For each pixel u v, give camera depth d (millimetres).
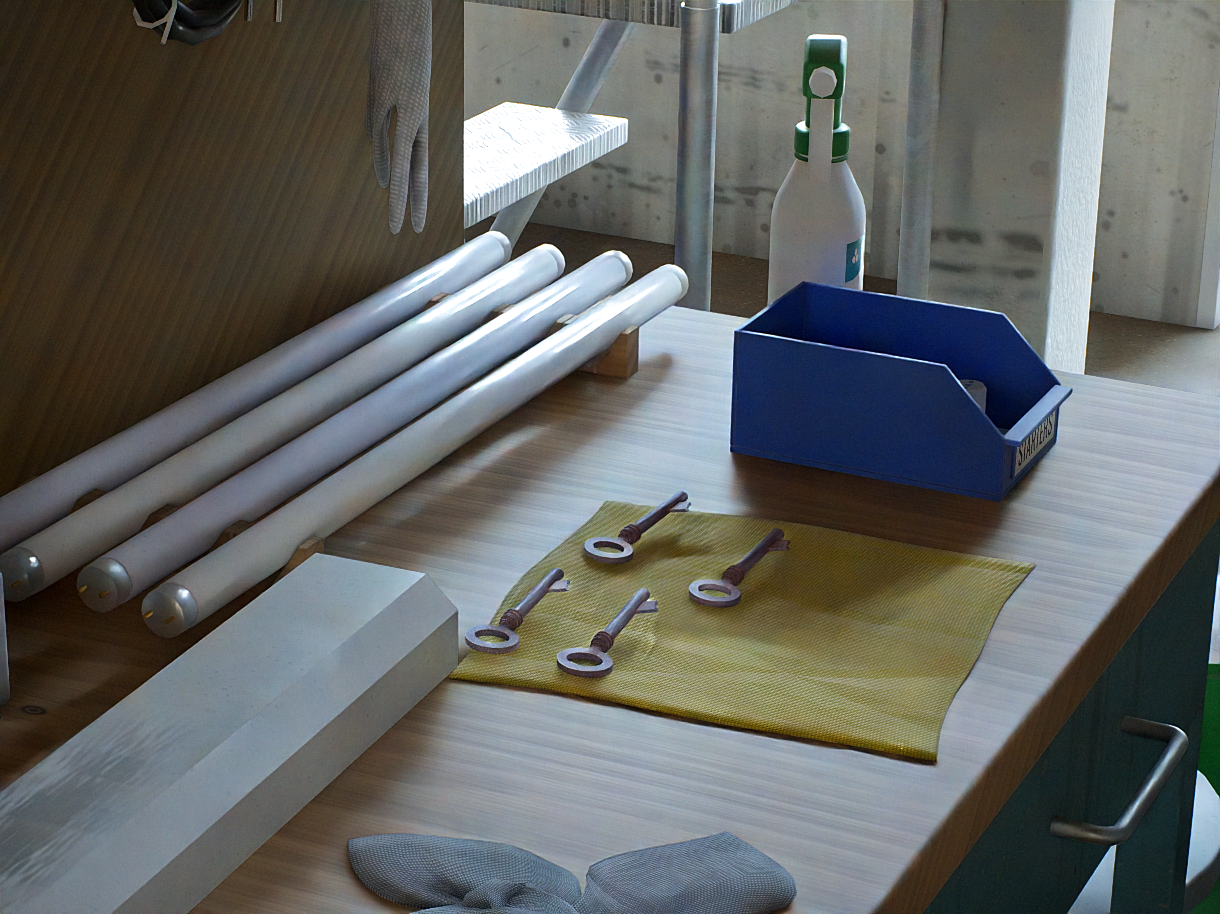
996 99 2797
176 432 1593
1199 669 1759
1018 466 1617
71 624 1433
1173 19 4499
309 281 1794
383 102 1744
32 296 1532
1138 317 4684
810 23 4769
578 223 5086
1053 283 2844
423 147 1764
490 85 5073
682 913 1175
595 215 5065
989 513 1589
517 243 5008
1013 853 1422
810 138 1726
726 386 1773
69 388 1577
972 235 2854
